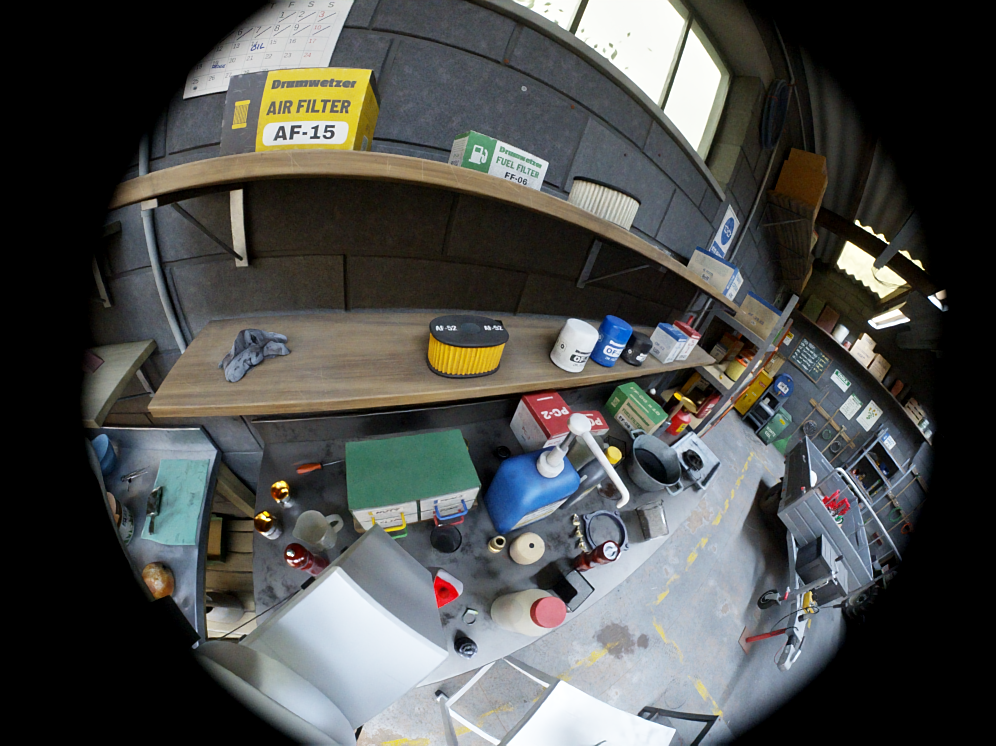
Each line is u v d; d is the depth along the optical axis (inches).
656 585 43.70
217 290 10.06
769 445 119.31
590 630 33.80
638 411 37.35
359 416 23.14
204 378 7.53
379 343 15.26
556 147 15.22
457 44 7.56
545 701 9.19
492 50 8.48
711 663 22.37
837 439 77.48
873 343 52.52
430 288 19.32
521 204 8.81
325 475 19.83
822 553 23.35
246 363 9.29
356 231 13.82
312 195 10.74
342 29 4.09
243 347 9.37
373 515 14.80
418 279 18.35
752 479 85.93
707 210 26.13
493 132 13.02
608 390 44.08
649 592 42.04
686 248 29.54
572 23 9.36
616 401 41.00
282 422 18.74
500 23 6.95
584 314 29.30
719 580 43.82
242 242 9.38
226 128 2.34
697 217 26.30
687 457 36.47
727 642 26.34
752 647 22.26
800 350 106.71
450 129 11.89
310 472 18.88
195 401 6.41
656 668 24.63
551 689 10.43
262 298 12.67
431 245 17.05
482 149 7.85
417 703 15.77
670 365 27.68
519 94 11.44
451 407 28.47
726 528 60.72
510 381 16.15
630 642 31.07
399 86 8.54
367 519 14.91
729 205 27.04
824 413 88.68
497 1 5.31
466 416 30.77
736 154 20.89
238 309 11.87
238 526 22.49
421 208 14.91
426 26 5.94
